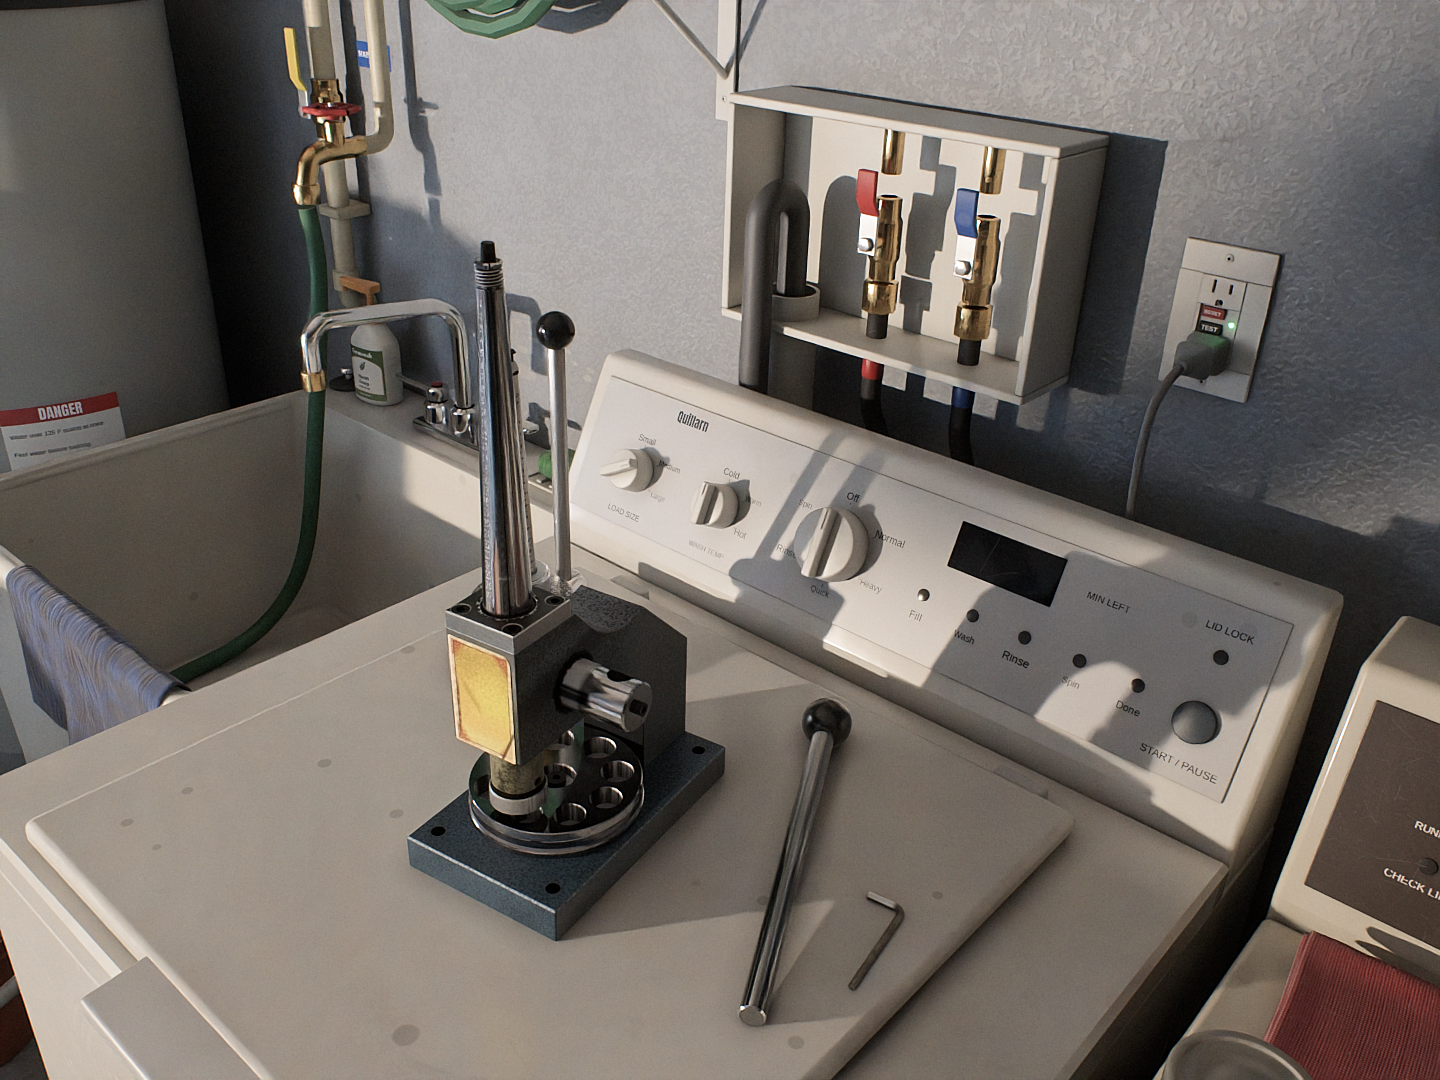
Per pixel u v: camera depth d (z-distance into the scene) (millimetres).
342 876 775
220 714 956
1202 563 866
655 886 776
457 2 1249
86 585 1544
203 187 1919
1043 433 1078
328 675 1007
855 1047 682
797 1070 659
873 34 1059
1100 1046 726
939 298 1092
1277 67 859
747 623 1092
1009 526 946
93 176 1518
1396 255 849
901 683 993
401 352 1705
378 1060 656
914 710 993
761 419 1092
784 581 1061
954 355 1072
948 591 971
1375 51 817
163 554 1608
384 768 870
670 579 1142
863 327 1132
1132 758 878
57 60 1445
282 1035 669
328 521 1746
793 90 1106
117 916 741
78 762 900
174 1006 687
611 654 764
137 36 1539
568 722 742
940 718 977
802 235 1118
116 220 1560
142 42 1550
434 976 708
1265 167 886
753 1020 680
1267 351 928
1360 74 827
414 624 1079
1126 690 884
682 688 859
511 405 640
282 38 1644
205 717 952
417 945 728
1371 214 851
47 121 1458
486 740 718
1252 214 902
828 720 885
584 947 730
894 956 732
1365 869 761
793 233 1115
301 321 1857
